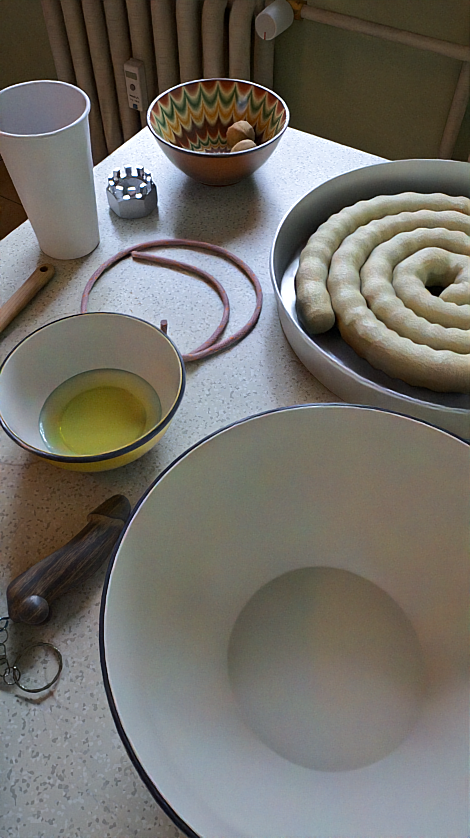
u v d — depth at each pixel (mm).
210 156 625
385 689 395
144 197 652
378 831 326
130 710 304
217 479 398
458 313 536
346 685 397
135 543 350
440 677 393
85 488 481
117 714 289
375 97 1315
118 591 332
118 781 369
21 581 411
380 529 430
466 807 323
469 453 374
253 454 402
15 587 409
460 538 403
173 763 318
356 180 643
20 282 612
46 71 1760
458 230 607
